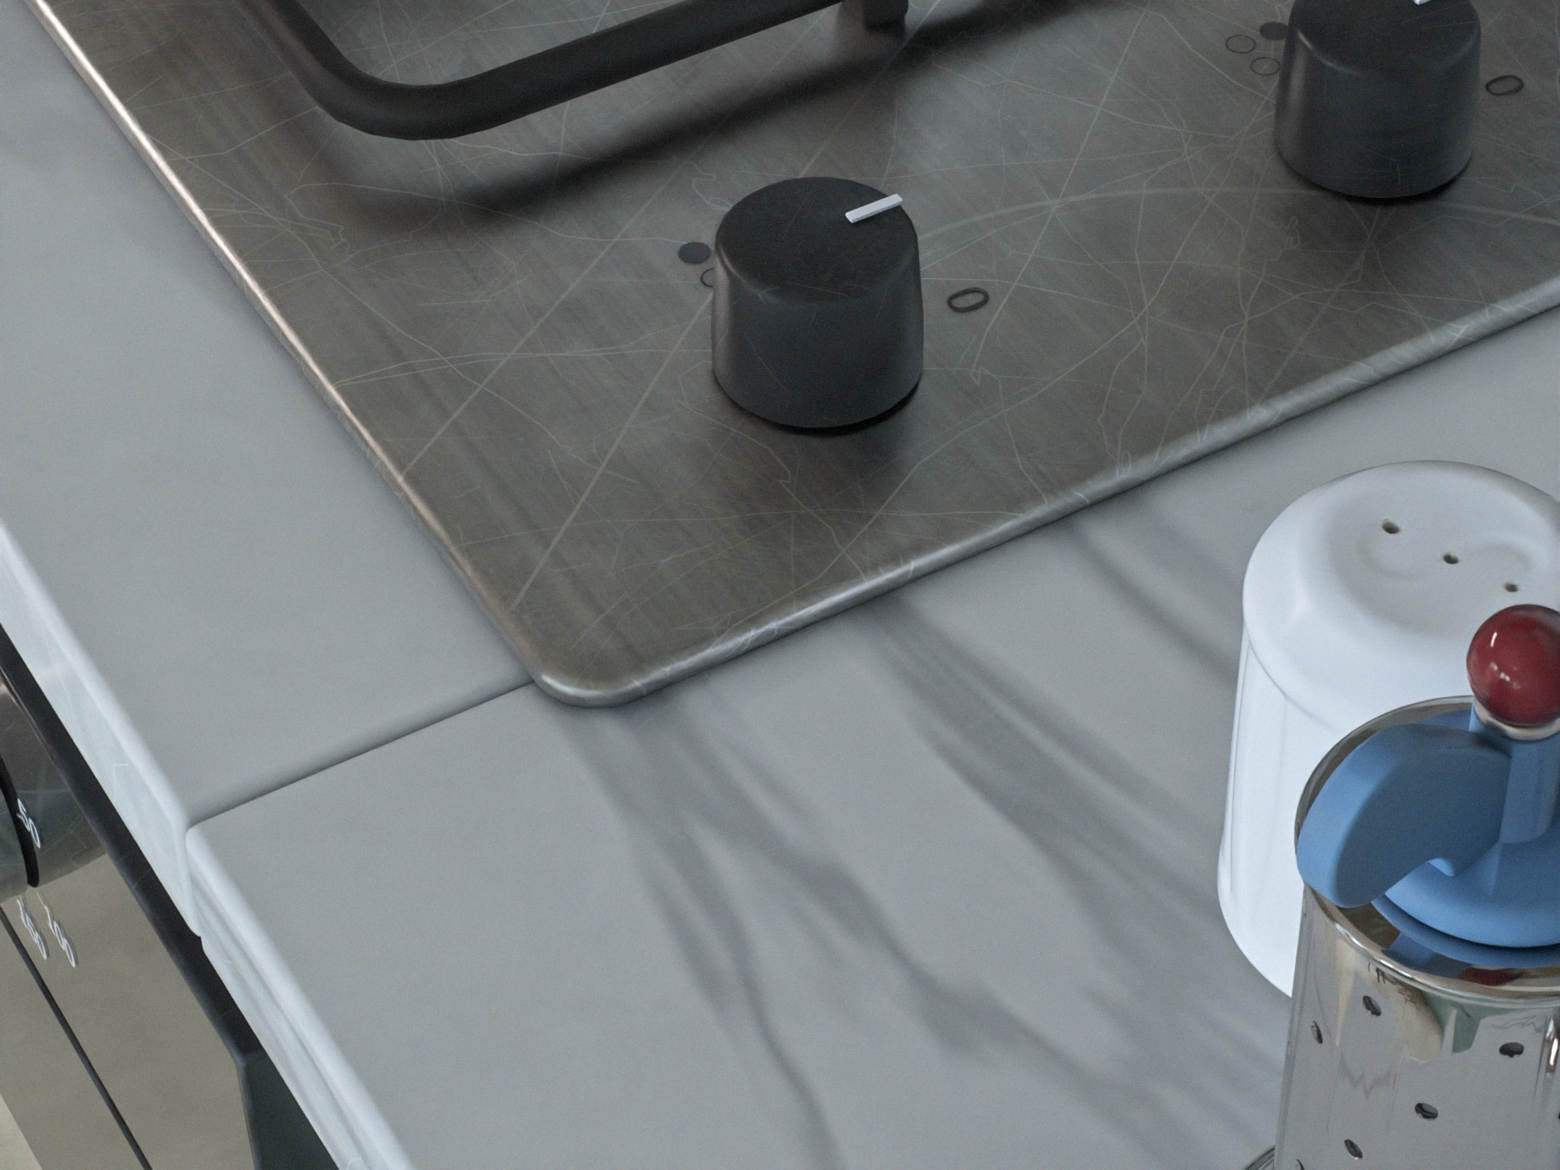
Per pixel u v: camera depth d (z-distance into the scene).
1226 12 0.747
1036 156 0.716
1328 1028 0.481
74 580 0.647
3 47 0.754
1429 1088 0.473
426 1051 0.574
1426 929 0.464
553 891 0.596
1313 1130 0.496
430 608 0.641
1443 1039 0.466
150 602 0.643
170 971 0.644
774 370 0.655
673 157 0.717
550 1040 0.575
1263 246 0.697
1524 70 0.733
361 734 0.621
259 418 0.675
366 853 0.602
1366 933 0.463
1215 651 0.632
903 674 0.629
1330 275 0.691
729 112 0.727
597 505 0.650
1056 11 0.748
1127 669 0.629
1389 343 0.677
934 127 0.723
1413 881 0.463
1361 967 0.468
